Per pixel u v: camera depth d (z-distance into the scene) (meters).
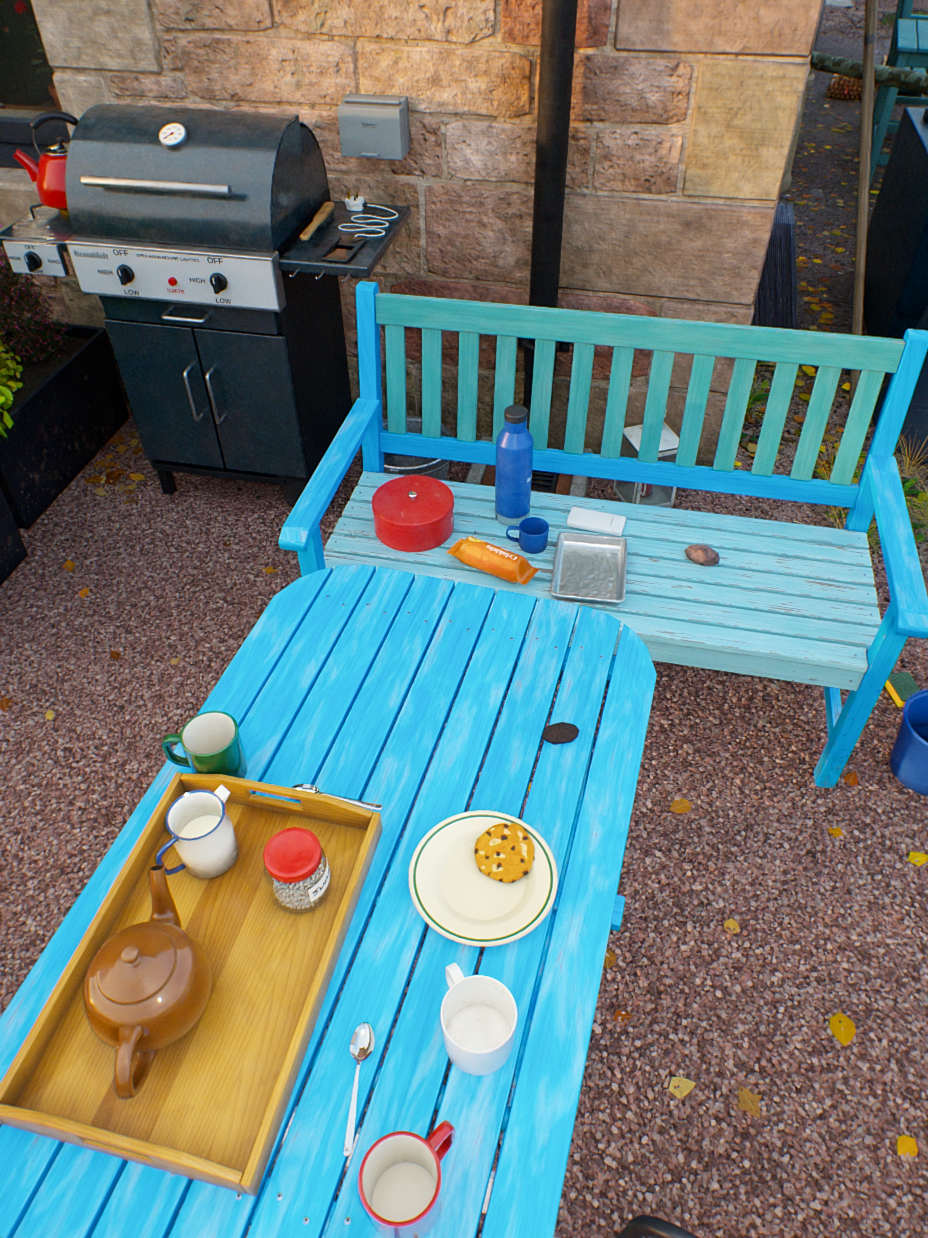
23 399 2.873
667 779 2.178
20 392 2.904
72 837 2.077
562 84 2.278
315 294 2.656
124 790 2.170
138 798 2.153
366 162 2.627
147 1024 0.967
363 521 2.227
